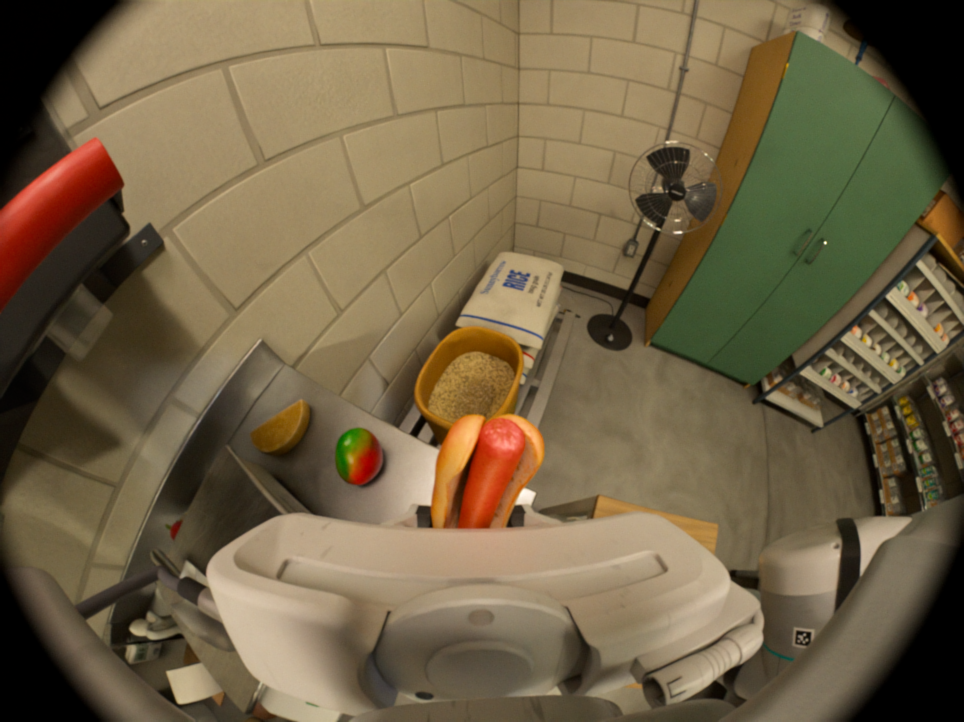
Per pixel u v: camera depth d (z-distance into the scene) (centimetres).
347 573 7.0
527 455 10.5
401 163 58.6
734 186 60.7
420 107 52.2
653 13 32.9
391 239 69.6
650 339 143.6
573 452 118.6
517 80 86.0
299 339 53.1
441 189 80.2
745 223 65.5
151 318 21.4
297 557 7.0
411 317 95.7
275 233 37.9
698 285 100.2
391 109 45.3
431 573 7.4
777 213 52.9
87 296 10.4
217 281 30.8
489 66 64.3
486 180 106.5
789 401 104.6
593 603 5.5
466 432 9.8
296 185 36.9
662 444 115.8
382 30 27.4
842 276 44.6
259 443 36.2
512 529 10.8
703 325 114.4
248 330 40.1
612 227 137.9
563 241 162.9
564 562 7.9
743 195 58.2
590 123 93.8
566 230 155.0
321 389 45.0
